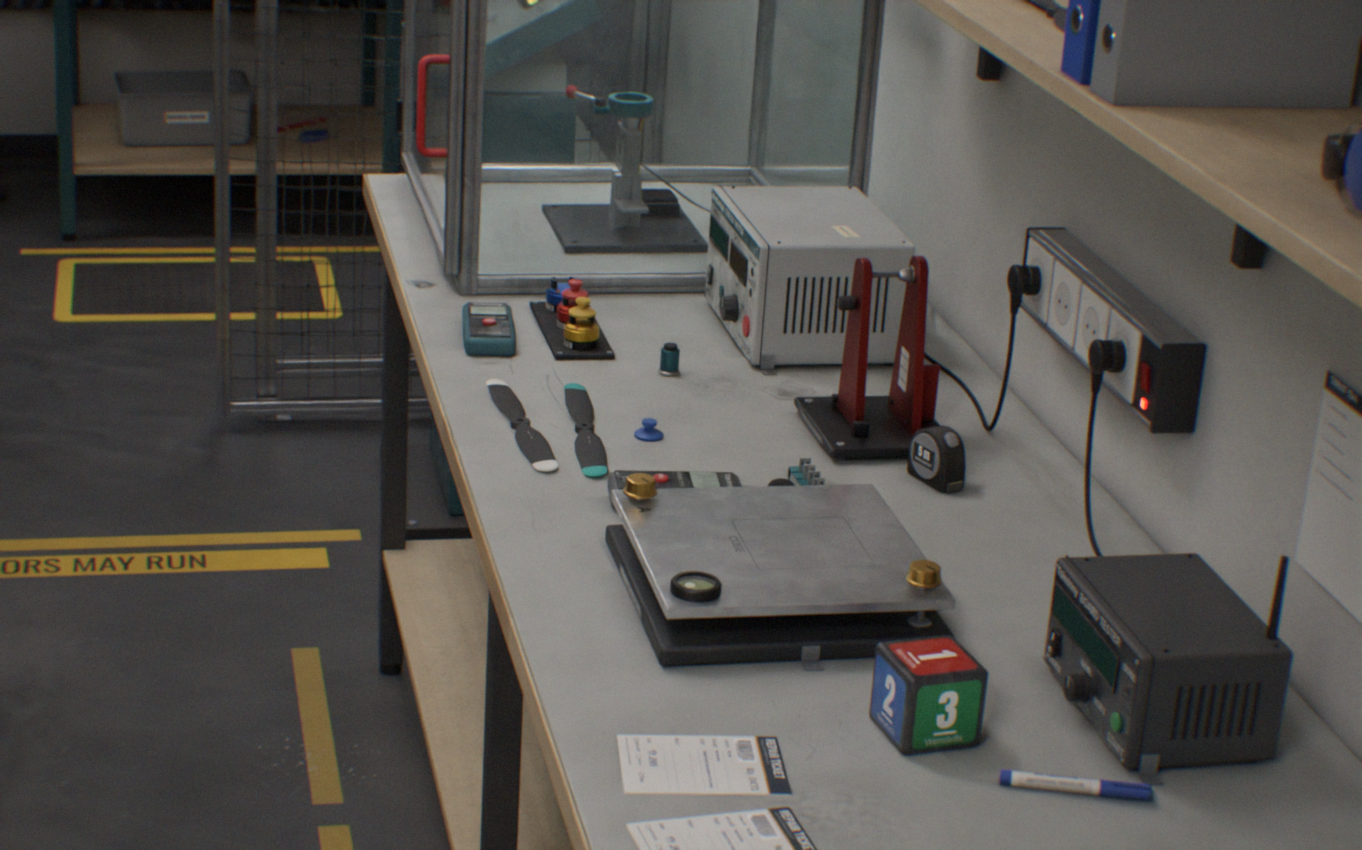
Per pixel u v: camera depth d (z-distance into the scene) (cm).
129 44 702.7
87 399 528.8
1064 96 222.1
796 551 244.0
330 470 499.7
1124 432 276.8
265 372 519.4
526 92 447.2
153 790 374.8
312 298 601.1
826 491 259.2
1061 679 231.6
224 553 458.3
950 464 275.9
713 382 307.0
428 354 310.3
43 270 610.8
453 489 471.7
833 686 230.2
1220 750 218.2
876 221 319.2
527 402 296.3
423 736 396.6
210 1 700.4
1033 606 249.9
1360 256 173.5
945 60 335.3
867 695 228.9
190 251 632.5
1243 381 246.2
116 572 447.4
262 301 512.5
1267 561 241.8
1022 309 294.1
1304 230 179.1
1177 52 212.7
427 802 376.9
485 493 268.9
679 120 502.1
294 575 451.2
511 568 250.7
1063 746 221.8
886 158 363.0
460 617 384.5
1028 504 275.6
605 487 272.6
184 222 656.7
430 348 312.4
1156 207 266.5
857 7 375.8
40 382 536.8
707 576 234.7
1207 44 213.0
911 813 208.7
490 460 278.0
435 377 302.5
